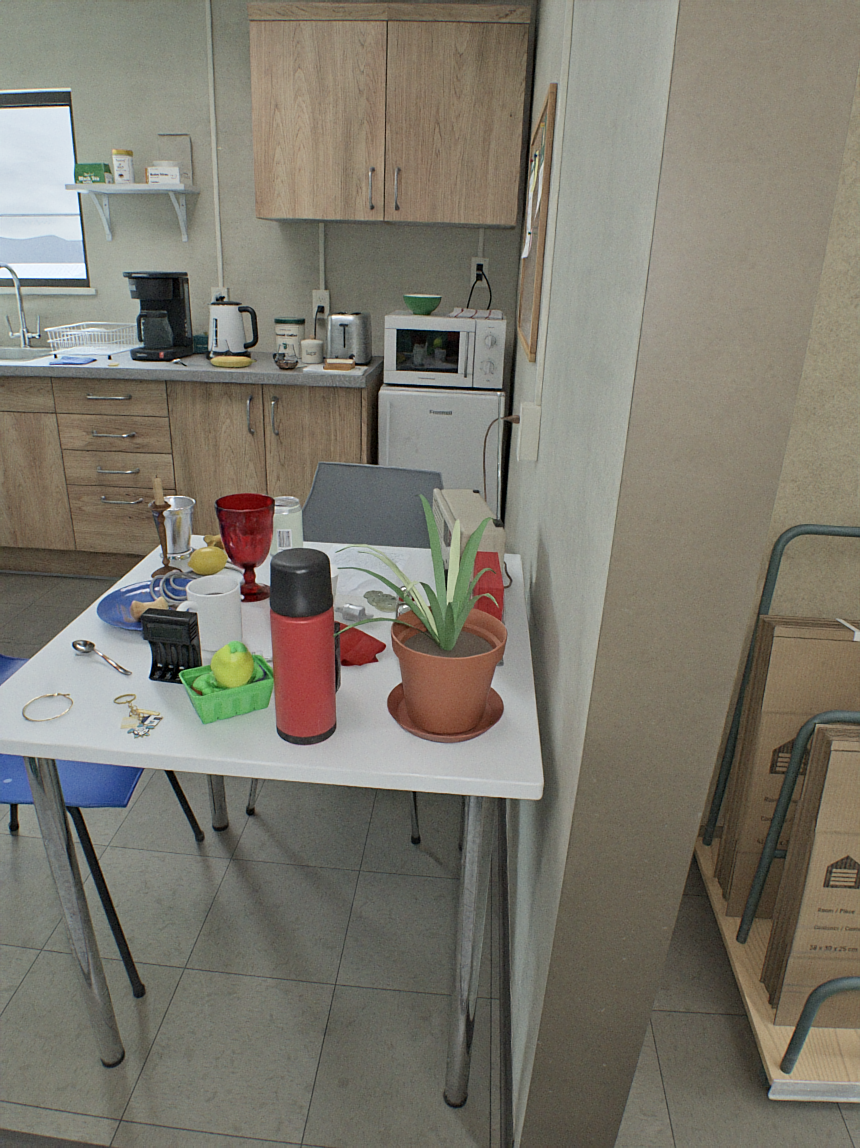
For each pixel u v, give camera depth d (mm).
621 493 624
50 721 946
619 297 680
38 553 3145
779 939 1306
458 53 2485
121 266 3143
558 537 1066
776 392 582
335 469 1954
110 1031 1218
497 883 1686
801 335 564
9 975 1401
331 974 1449
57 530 3023
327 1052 1298
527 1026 1032
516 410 2534
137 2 2741
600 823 762
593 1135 978
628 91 678
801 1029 1154
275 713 986
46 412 2843
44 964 1431
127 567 3138
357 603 1309
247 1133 1160
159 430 2824
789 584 1487
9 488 2965
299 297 3144
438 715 932
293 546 1448
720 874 1586
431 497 1919
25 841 1738
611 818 759
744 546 634
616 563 649
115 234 3092
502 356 2747
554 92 1509
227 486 2893
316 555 865
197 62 2814
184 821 1832
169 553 1459
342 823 1852
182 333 2986
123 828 1798
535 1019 949
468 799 962
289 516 1421
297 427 2781
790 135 511
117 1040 1238
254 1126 1171
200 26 2762
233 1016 1354
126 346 3133
